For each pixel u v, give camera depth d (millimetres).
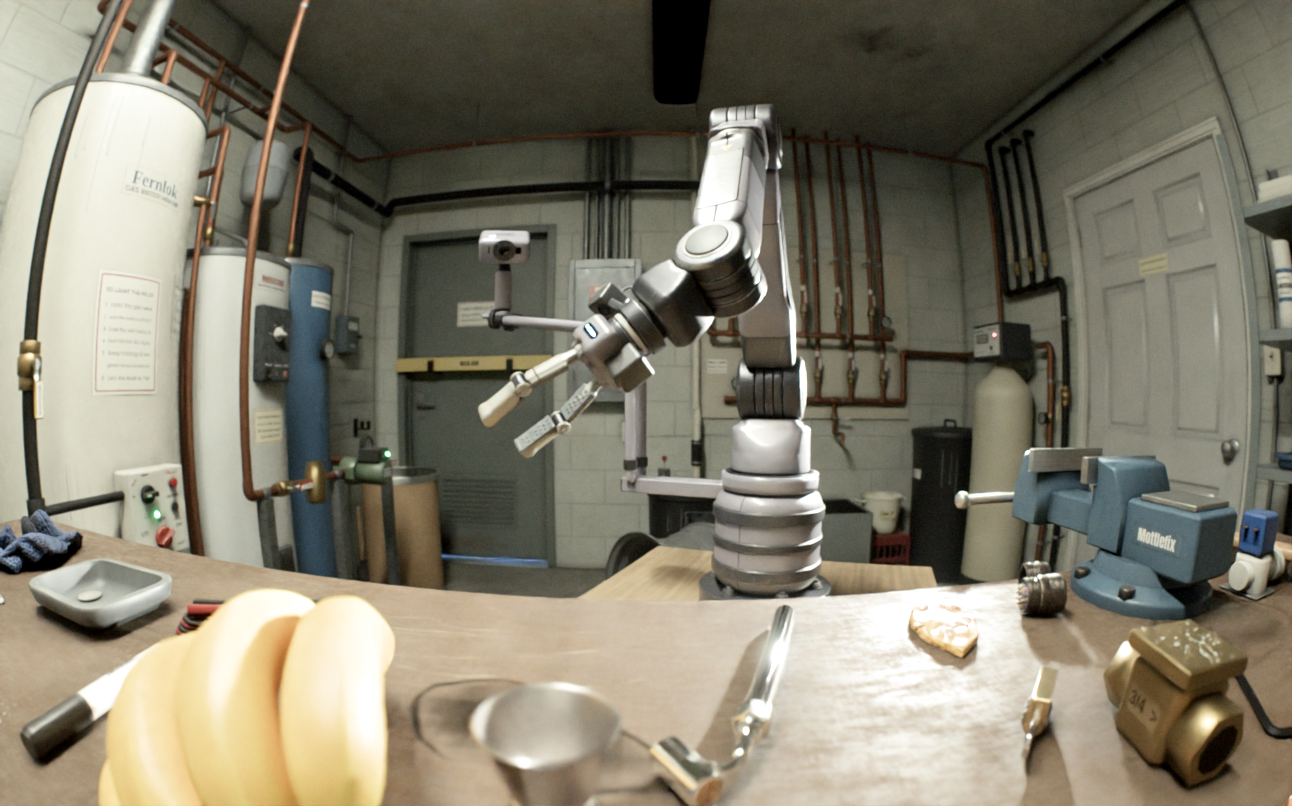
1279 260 656
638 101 2671
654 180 2942
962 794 166
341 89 2226
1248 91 699
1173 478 1380
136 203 794
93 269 723
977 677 261
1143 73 1195
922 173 3020
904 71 2102
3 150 610
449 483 3311
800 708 257
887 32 1817
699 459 3014
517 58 2190
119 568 317
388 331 3204
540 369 396
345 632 152
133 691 111
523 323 947
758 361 738
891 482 3140
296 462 1826
